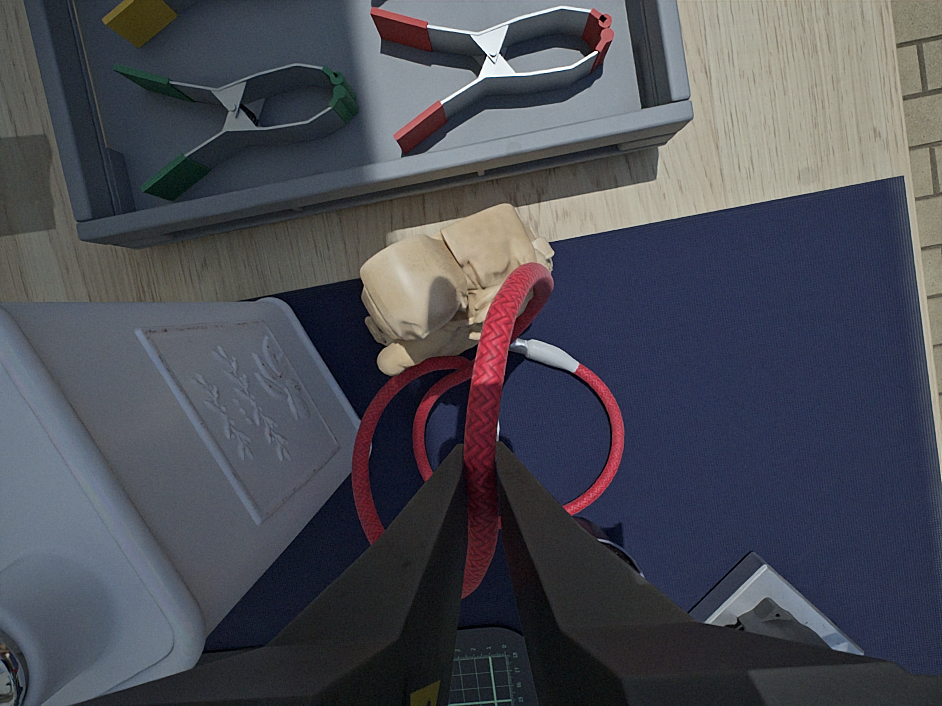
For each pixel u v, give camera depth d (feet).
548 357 0.900
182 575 0.424
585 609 0.195
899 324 0.912
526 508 0.272
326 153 0.886
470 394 0.340
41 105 0.954
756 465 0.945
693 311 0.927
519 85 0.828
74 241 0.971
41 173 0.964
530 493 0.287
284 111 0.884
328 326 0.958
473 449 0.329
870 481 0.936
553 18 0.806
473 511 0.348
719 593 0.939
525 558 0.248
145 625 0.407
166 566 0.405
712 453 0.946
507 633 0.979
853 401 0.926
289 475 0.643
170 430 0.501
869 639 0.959
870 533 0.943
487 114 0.869
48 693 0.355
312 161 0.888
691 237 0.917
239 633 1.016
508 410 0.957
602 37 0.779
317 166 0.888
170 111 0.892
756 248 0.913
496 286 0.529
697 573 0.965
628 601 0.198
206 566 0.452
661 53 0.756
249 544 0.516
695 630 0.170
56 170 0.963
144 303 0.589
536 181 0.925
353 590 0.216
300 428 0.738
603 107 0.860
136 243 0.882
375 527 0.596
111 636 0.404
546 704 0.242
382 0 0.862
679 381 0.939
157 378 0.525
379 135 0.880
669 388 0.941
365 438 0.686
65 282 0.978
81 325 0.471
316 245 0.952
